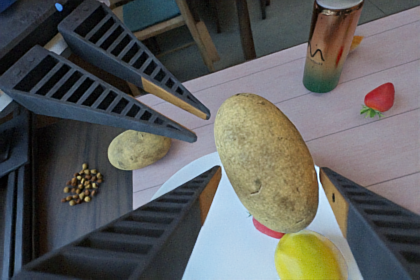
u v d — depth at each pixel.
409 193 0.281
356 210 0.094
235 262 0.275
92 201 0.374
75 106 0.152
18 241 0.329
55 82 0.161
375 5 1.586
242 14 0.739
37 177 0.422
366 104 0.336
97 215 0.358
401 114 0.336
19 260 0.314
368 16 1.543
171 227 0.088
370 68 0.390
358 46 0.422
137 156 0.343
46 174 0.425
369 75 0.383
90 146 0.438
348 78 0.389
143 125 0.160
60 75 0.162
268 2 1.839
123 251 0.083
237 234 0.290
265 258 0.270
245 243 0.283
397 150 0.310
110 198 0.369
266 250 0.274
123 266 0.072
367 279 0.083
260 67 0.448
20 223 0.345
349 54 0.417
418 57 0.381
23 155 0.412
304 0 1.791
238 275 0.267
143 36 1.012
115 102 0.159
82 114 0.161
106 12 0.184
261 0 1.672
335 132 0.343
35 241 0.348
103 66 0.187
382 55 0.399
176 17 1.024
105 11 0.184
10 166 0.404
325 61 0.327
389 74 0.376
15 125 0.462
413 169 0.294
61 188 0.401
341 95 0.375
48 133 0.484
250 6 1.908
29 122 0.464
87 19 0.176
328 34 0.293
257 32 1.710
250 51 0.834
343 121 0.350
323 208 0.271
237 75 0.450
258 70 0.445
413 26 0.419
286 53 0.453
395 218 0.087
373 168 0.305
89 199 0.370
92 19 0.181
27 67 0.154
